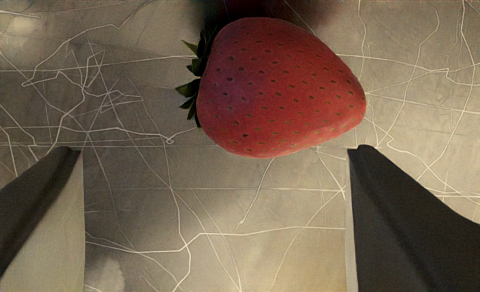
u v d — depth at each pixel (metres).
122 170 0.257
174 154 0.255
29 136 0.253
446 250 0.106
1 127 0.251
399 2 0.237
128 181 0.258
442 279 0.100
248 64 0.221
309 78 0.221
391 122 0.251
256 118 0.221
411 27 0.240
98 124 0.251
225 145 0.226
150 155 0.255
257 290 0.273
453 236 0.110
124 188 0.259
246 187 0.259
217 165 0.256
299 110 0.221
